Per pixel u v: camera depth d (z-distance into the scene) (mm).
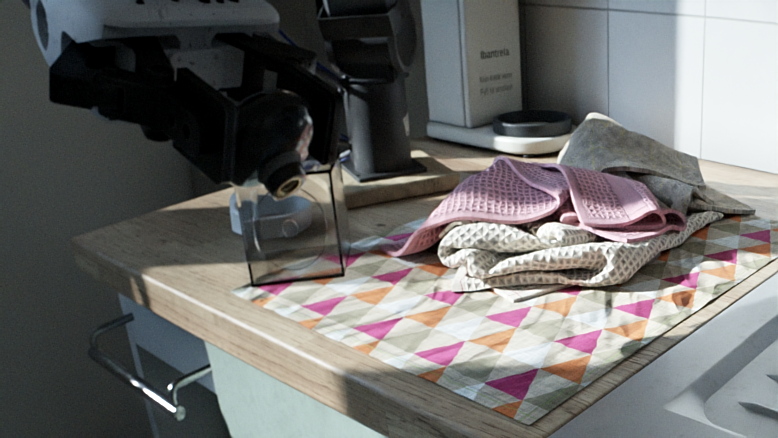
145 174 1153
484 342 526
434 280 617
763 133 933
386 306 573
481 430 436
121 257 658
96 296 1128
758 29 891
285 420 588
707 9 916
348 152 900
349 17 745
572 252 596
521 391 472
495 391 471
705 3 915
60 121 1018
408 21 790
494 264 601
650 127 1015
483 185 657
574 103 1067
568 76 1057
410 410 458
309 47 1352
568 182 661
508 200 655
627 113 1027
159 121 313
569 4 1016
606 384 486
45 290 1055
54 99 292
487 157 972
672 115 992
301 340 523
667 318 570
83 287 1106
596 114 805
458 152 993
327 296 586
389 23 750
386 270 634
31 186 1004
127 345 1191
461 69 988
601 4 991
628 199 674
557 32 1042
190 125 303
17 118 964
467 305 577
